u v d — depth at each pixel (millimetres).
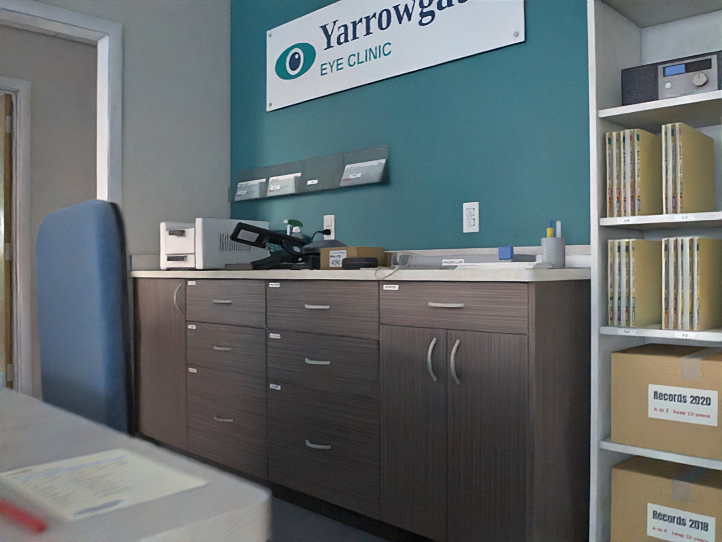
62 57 4245
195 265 2977
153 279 3078
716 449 1601
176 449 3103
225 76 3611
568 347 1815
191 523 415
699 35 1914
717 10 1874
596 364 1794
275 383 2435
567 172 2236
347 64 2952
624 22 1940
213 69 3555
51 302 1208
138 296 3185
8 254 4128
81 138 4343
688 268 1642
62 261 1137
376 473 2078
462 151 2542
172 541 403
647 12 1901
